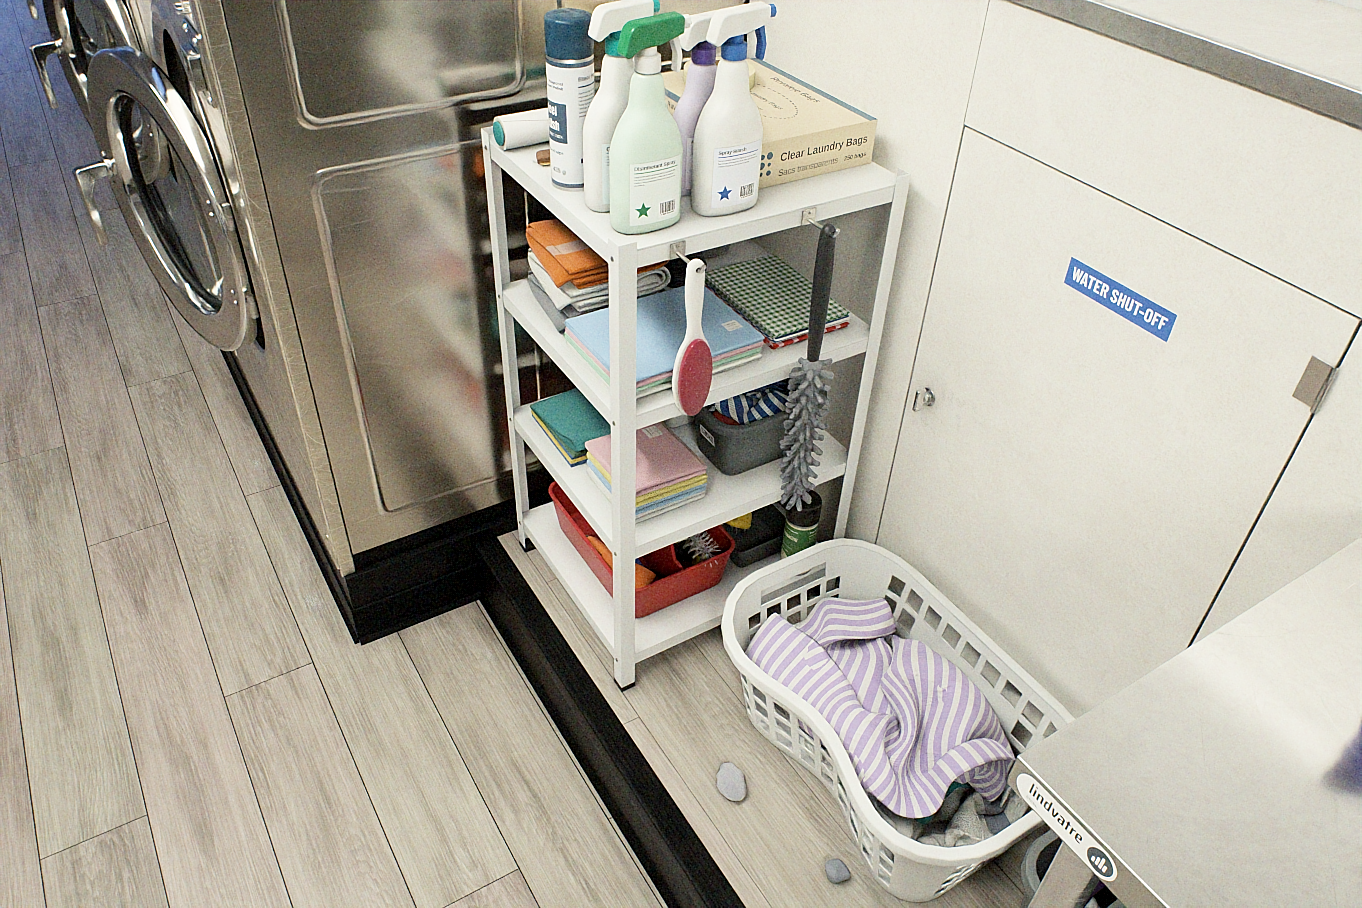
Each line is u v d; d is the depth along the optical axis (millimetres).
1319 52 1065
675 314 1603
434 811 1814
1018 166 1365
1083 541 1477
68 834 1745
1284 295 1102
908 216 1583
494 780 1868
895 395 1751
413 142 1586
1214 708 835
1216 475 1249
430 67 1534
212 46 1354
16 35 5144
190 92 1896
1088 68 1224
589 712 1815
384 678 2041
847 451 1859
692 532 1703
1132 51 1167
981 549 1682
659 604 1875
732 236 1379
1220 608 1304
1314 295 1079
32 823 1757
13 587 2188
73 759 1862
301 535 2352
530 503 2182
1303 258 1071
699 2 1719
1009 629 1683
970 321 1537
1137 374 1304
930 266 1575
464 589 2190
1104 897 1536
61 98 4464
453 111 1593
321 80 1458
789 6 1668
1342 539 1131
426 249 1704
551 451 1826
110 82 1745
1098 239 1291
